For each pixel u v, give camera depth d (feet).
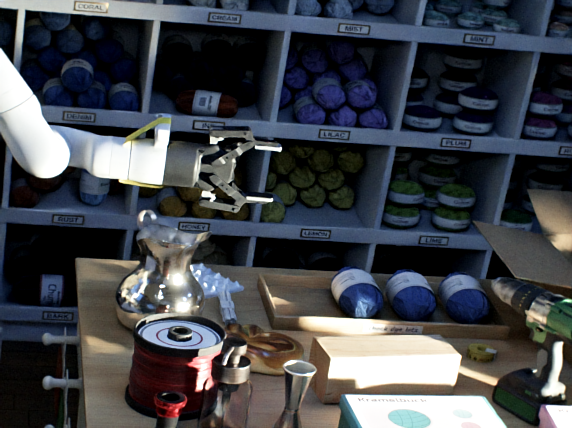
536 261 8.135
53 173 6.906
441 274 13.687
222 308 8.176
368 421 6.653
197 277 8.648
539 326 7.232
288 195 13.186
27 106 6.828
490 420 6.806
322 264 13.515
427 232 12.844
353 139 12.335
